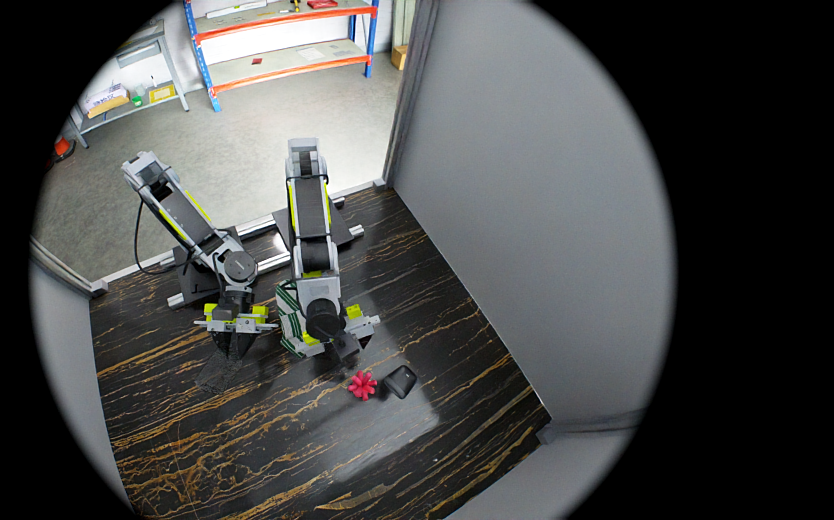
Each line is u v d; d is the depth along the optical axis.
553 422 0.769
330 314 0.485
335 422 0.761
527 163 0.585
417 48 0.680
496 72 0.554
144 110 2.694
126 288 0.891
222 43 2.614
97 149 2.405
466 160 0.748
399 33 3.211
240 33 2.611
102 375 0.759
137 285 0.899
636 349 0.487
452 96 0.695
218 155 2.410
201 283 0.870
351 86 3.031
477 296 0.934
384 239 1.047
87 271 1.829
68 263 1.845
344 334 0.575
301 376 0.810
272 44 2.856
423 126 0.848
